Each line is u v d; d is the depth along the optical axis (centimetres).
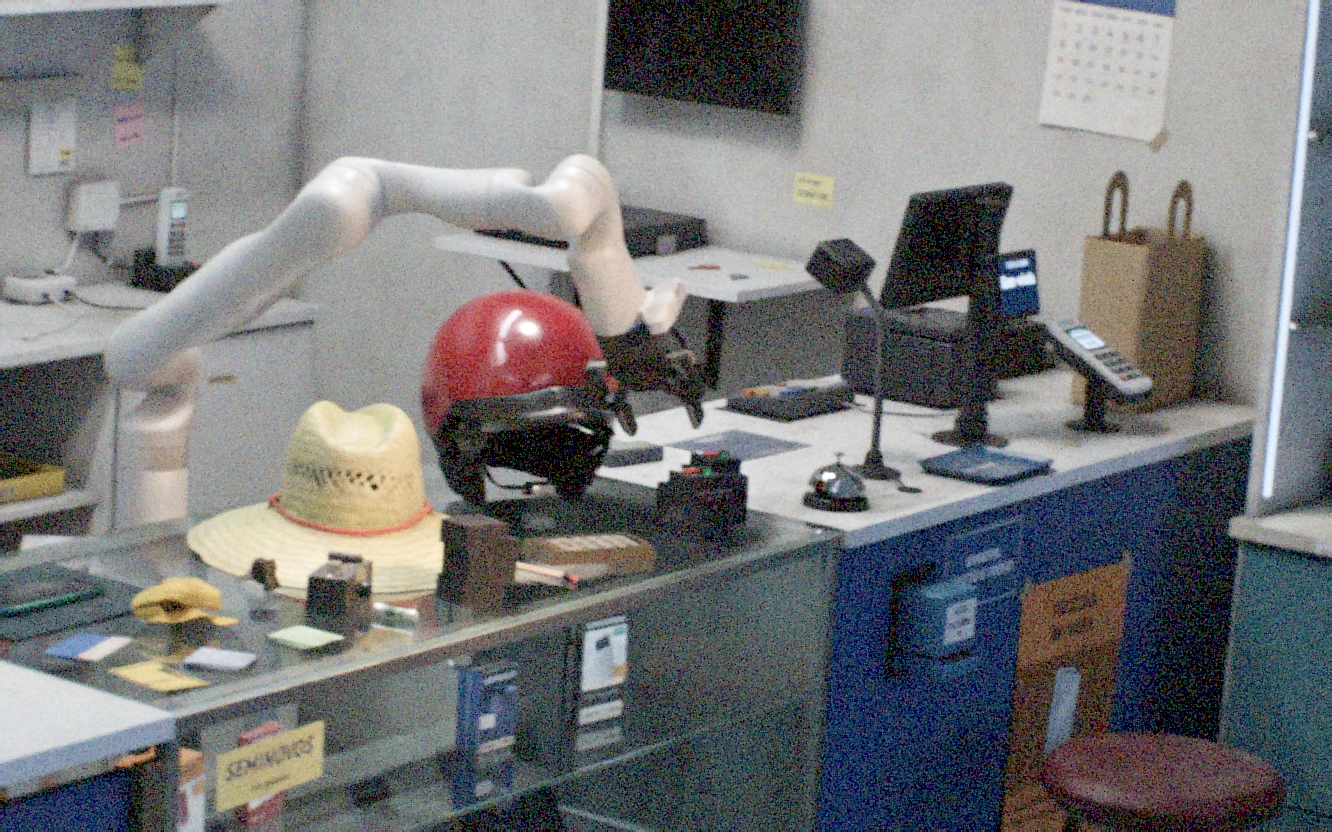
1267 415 500.2
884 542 448.6
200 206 623.3
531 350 427.8
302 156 642.5
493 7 612.9
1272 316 497.7
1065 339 509.6
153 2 572.9
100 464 566.6
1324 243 506.4
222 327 436.7
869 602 448.1
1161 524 511.9
